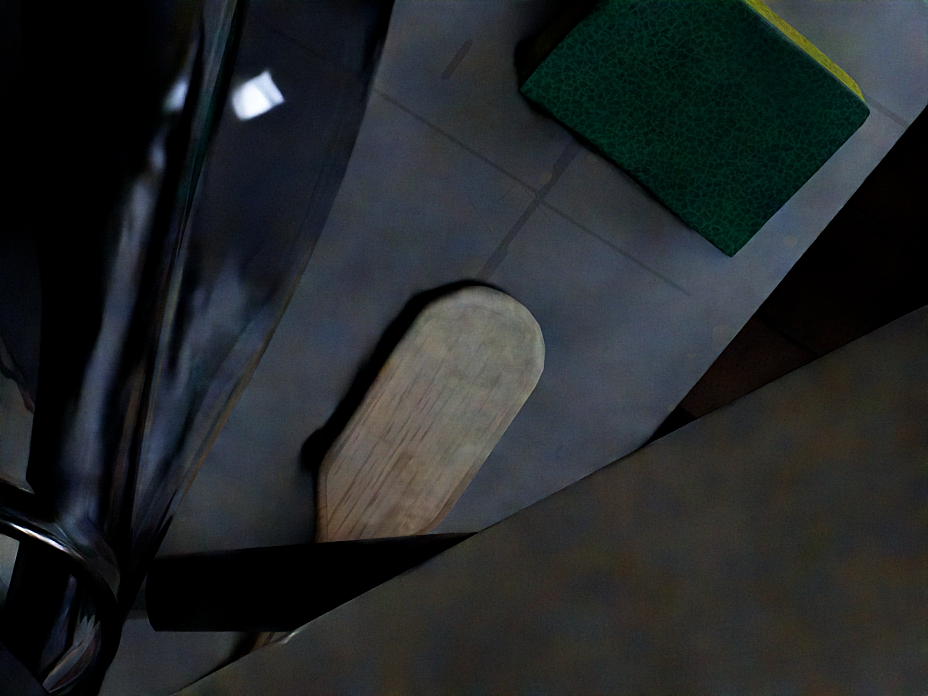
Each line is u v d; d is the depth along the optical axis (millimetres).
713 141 582
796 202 617
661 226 619
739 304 631
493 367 626
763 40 570
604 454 653
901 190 1577
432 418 633
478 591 55
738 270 626
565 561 54
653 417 648
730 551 50
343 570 536
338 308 628
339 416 644
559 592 53
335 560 538
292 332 631
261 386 639
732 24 568
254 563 543
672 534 52
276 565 541
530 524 56
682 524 52
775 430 53
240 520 660
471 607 55
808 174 587
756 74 574
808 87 576
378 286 625
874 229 1593
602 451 652
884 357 53
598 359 638
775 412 54
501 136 605
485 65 595
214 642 680
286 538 663
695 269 626
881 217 1587
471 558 57
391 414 632
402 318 630
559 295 628
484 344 622
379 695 54
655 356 638
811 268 1604
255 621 542
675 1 564
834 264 1603
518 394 630
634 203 616
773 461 52
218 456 649
